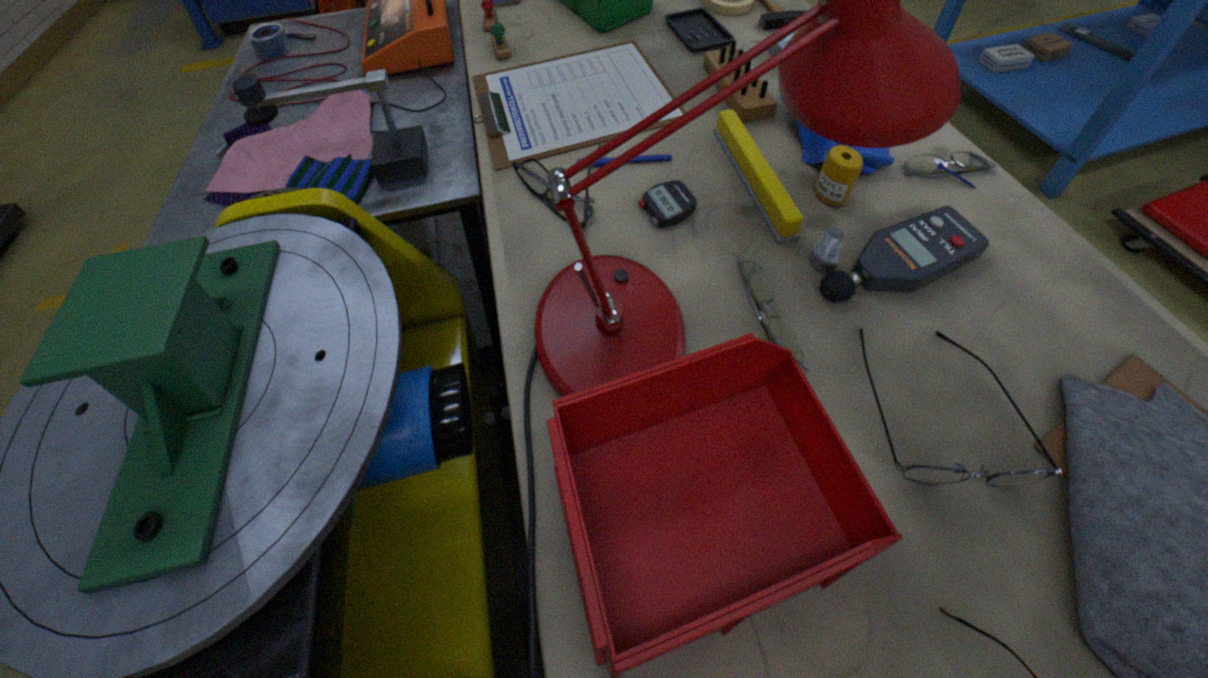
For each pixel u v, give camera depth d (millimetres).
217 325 422
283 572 335
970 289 594
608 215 704
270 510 362
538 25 1097
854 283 585
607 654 340
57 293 1435
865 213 686
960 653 366
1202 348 524
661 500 450
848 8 361
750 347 453
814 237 661
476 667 515
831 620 385
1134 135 1521
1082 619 363
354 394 424
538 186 749
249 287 494
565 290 601
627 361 533
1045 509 430
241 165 848
